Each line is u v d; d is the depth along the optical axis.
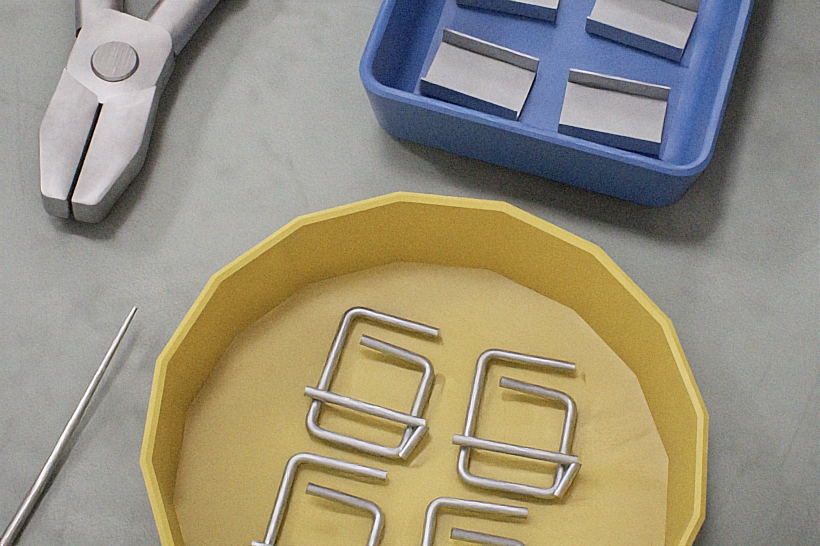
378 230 0.505
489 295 0.515
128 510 0.489
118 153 0.518
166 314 0.513
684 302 0.520
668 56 0.548
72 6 0.554
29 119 0.537
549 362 0.503
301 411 0.499
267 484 0.490
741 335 0.516
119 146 0.519
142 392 0.503
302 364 0.505
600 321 0.506
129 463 0.494
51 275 0.517
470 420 0.496
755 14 0.561
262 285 0.500
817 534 0.492
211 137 0.537
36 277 0.516
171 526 0.463
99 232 0.523
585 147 0.507
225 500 0.488
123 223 0.524
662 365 0.489
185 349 0.483
